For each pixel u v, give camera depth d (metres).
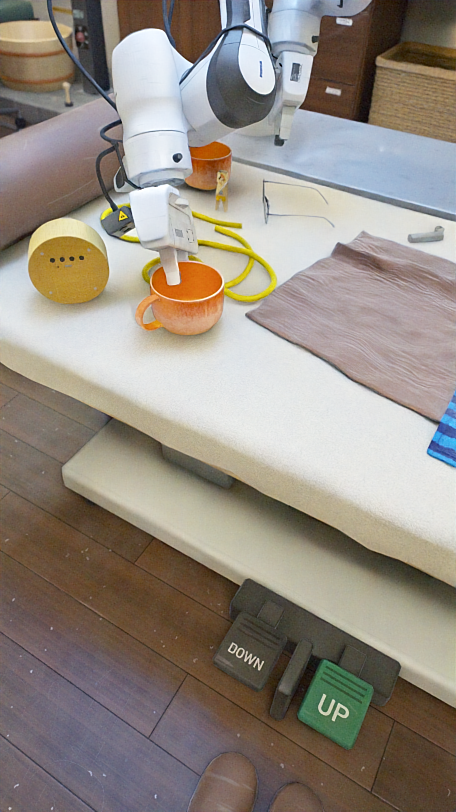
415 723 0.942
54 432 1.371
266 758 0.897
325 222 1.017
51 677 0.970
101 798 0.850
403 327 0.792
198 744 0.907
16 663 0.984
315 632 0.941
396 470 0.613
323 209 1.058
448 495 0.591
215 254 0.920
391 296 0.847
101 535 1.173
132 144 0.714
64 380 0.742
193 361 0.725
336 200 1.089
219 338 0.761
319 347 0.750
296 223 1.012
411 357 0.744
